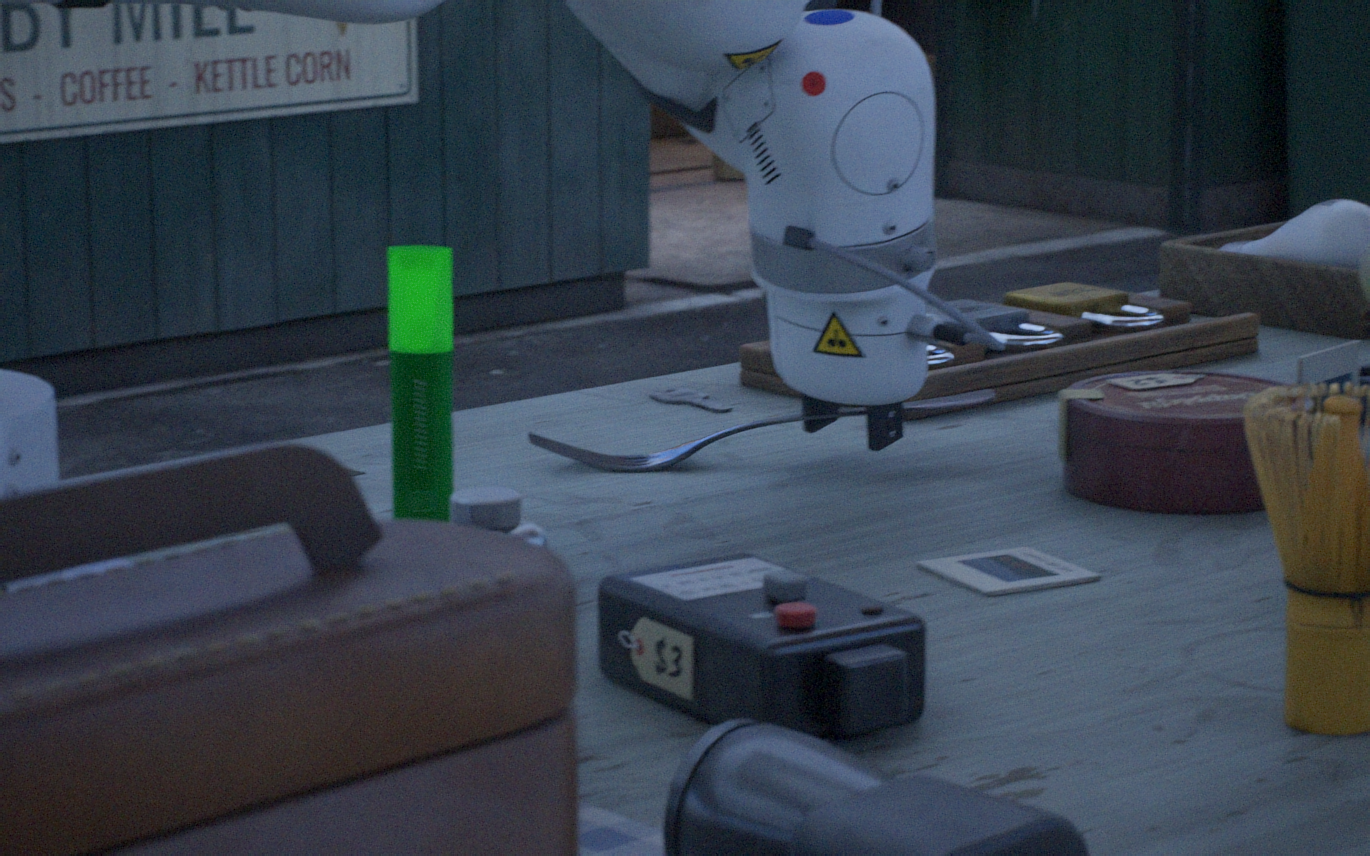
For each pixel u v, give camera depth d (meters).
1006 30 7.291
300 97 5.528
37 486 1.164
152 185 5.383
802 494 1.408
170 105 5.366
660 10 1.316
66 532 0.622
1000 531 1.344
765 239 1.406
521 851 0.670
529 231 5.908
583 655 1.172
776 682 1.058
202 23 5.381
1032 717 1.100
